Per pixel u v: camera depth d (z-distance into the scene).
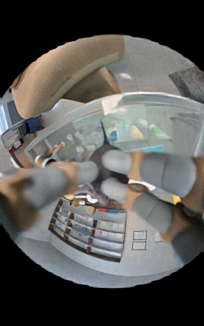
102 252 0.761
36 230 0.624
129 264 0.422
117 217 1.455
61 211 1.593
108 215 1.534
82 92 0.205
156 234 0.887
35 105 0.069
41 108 0.097
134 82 0.539
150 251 0.591
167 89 0.474
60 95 0.109
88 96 0.269
